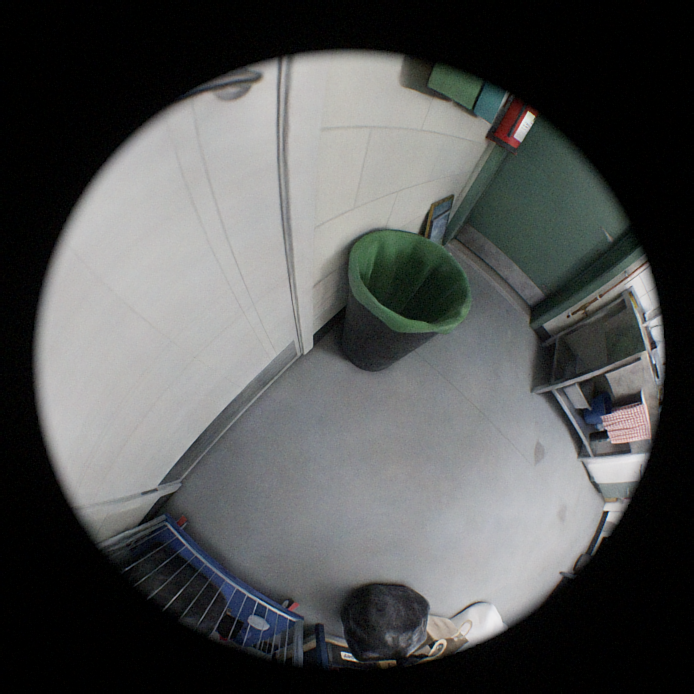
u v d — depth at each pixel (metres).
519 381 1.172
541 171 0.610
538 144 0.468
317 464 0.871
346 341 0.911
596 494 0.949
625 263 0.428
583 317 0.922
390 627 0.367
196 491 0.728
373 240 0.607
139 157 0.071
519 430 1.057
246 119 0.123
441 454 0.955
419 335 0.565
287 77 0.086
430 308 0.799
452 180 0.768
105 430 0.229
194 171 0.141
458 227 1.358
